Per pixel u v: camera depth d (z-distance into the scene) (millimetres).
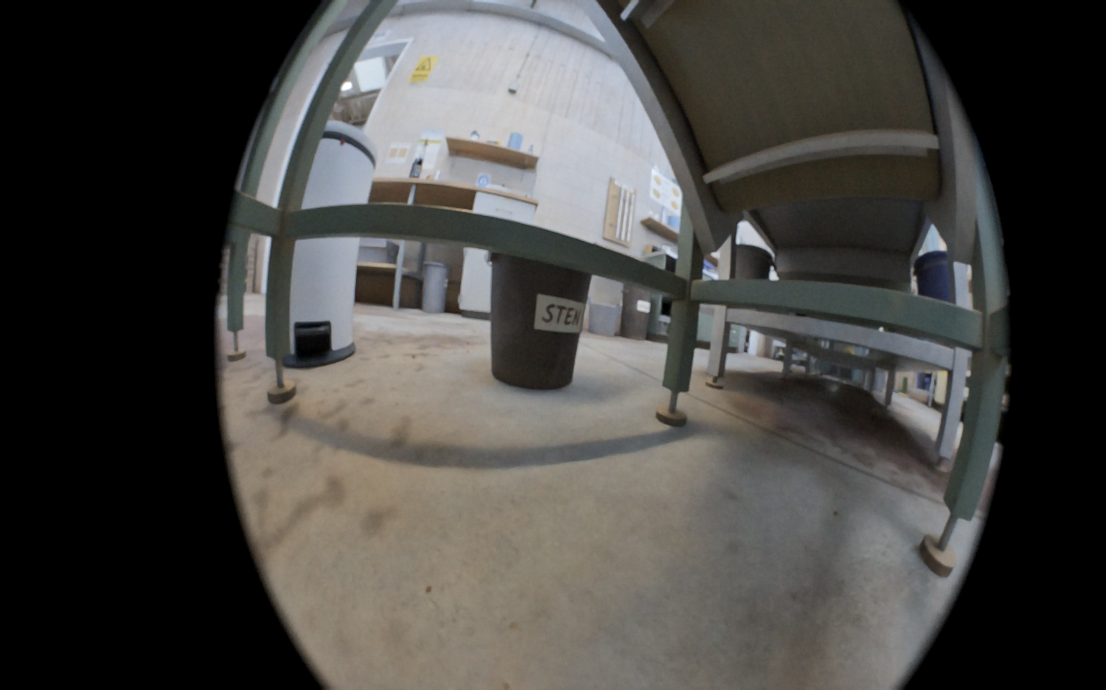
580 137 2328
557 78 2012
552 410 359
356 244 262
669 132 266
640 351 1451
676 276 352
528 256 244
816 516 145
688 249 366
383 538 67
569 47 1962
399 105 1048
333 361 199
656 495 203
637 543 145
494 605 76
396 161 1250
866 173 100
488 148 1701
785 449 306
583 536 145
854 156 104
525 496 170
